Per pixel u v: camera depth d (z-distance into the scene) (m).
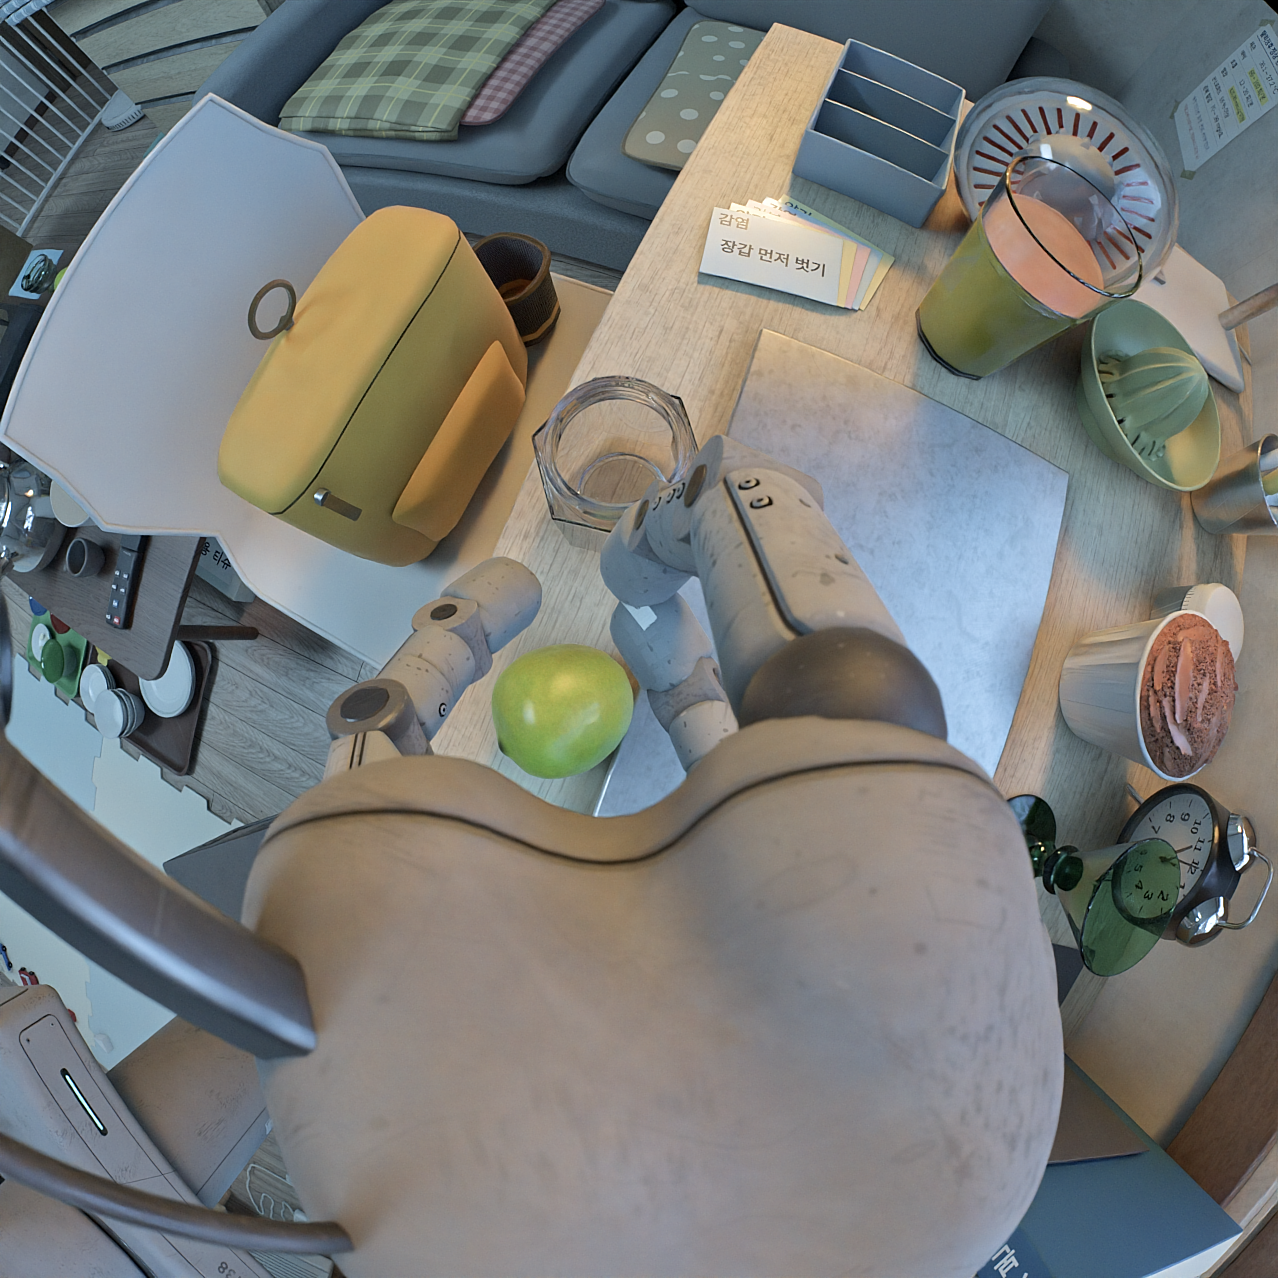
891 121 0.323
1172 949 0.316
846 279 0.336
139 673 0.755
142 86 0.750
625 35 0.703
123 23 0.485
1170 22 0.328
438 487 0.496
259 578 0.604
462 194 0.838
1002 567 0.322
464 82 0.633
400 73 0.622
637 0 0.693
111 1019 1.100
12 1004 0.211
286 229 0.458
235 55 0.566
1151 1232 0.120
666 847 0.052
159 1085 0.357
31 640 1.076
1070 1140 0.206
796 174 0.337
